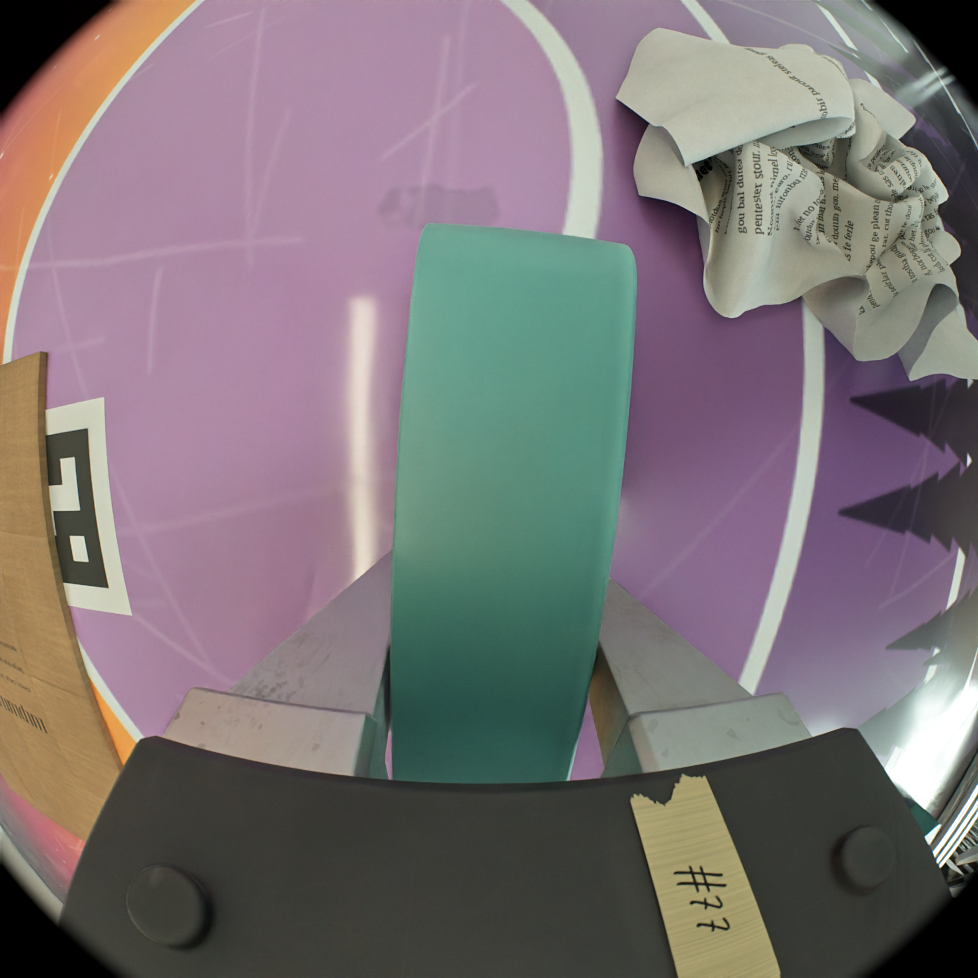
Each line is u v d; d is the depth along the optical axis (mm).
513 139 104
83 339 107
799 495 120
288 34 94
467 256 50
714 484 118
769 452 118
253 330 110
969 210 104
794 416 116
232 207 104
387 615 70
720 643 125
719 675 59
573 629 57
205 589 119
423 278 50
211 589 119
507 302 51
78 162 95
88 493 114
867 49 90
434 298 51
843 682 130
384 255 108
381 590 78
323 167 103
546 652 57
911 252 88
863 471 119
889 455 119
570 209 107
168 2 81
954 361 92
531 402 53
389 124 102
